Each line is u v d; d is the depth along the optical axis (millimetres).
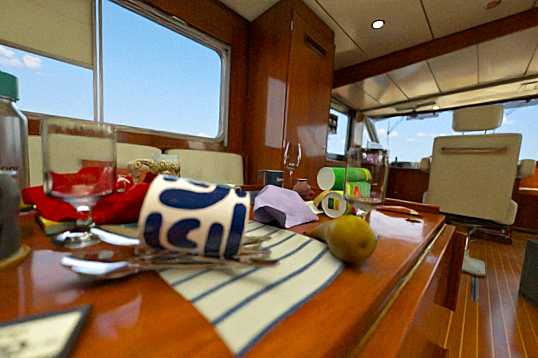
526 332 1117
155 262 219
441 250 404
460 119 1549
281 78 1464
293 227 405
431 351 443
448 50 1728
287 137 1468
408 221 514
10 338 123
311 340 145
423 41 1826
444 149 1598
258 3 1509
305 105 1572
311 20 1548
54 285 187
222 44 1530
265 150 1602
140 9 1190
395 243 352
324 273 236
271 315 166
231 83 1653
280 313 169
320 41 1618
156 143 1321
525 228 3191
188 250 217
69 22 982
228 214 217
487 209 1542
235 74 1674
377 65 2138
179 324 152
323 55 1651
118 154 1088
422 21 1586
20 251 235
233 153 1642
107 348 130
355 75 2309
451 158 1624
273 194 443
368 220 499
